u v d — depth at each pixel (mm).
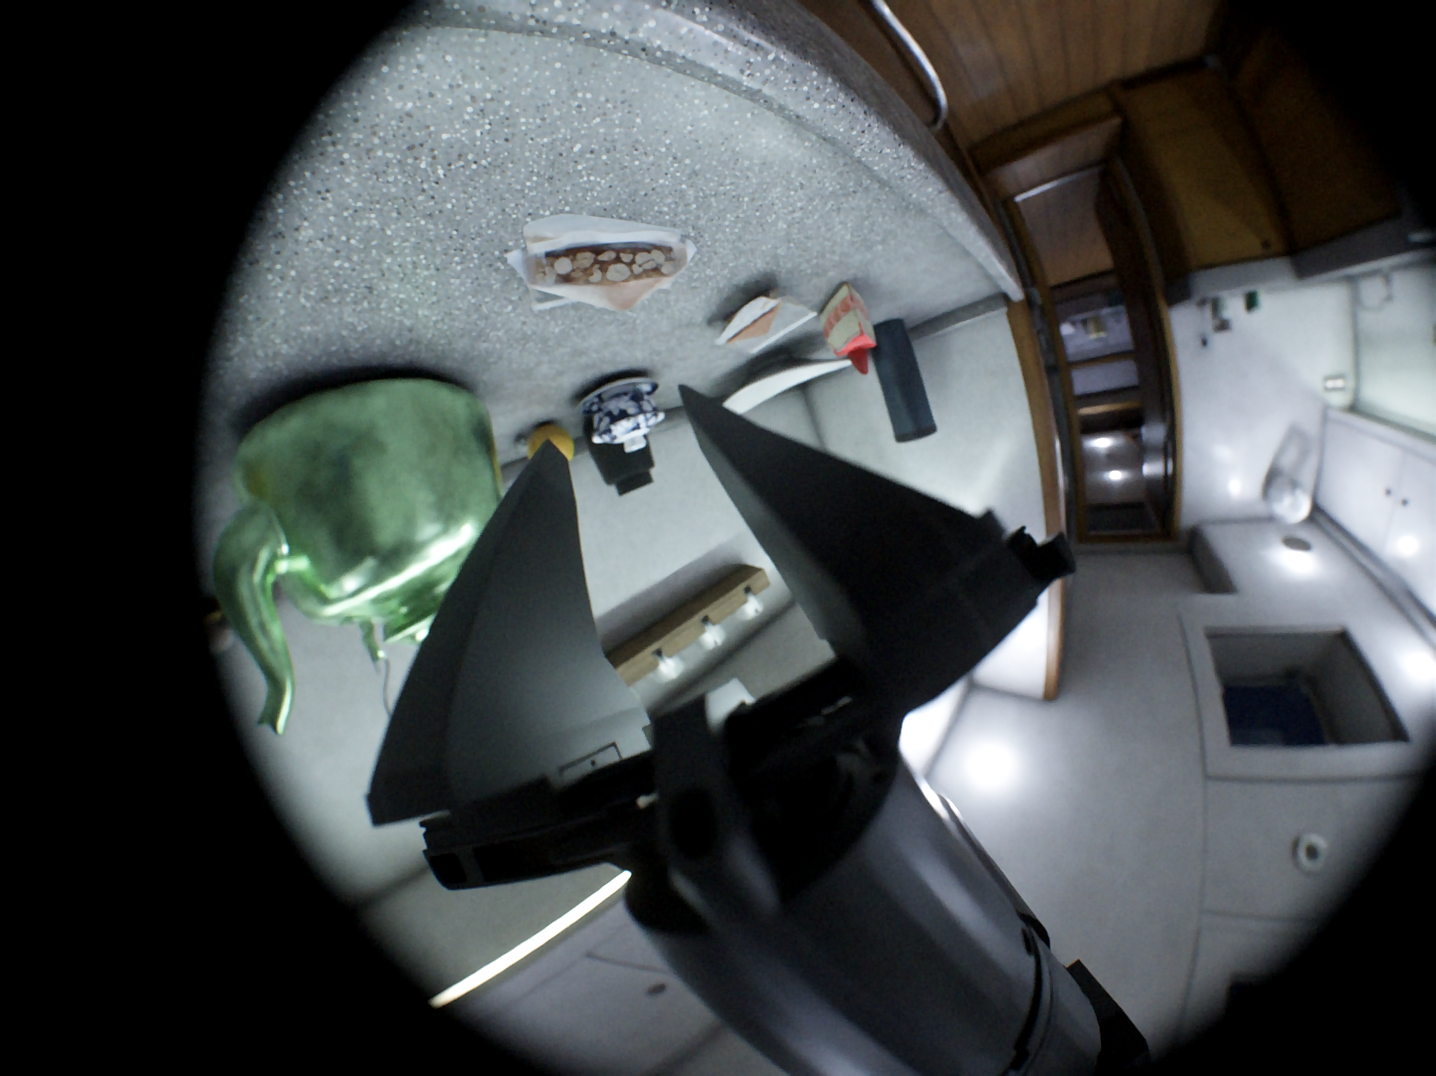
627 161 69
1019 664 747
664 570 557
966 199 170
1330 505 419
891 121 81
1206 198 390
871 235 199
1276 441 633
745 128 77
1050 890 268
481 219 51
